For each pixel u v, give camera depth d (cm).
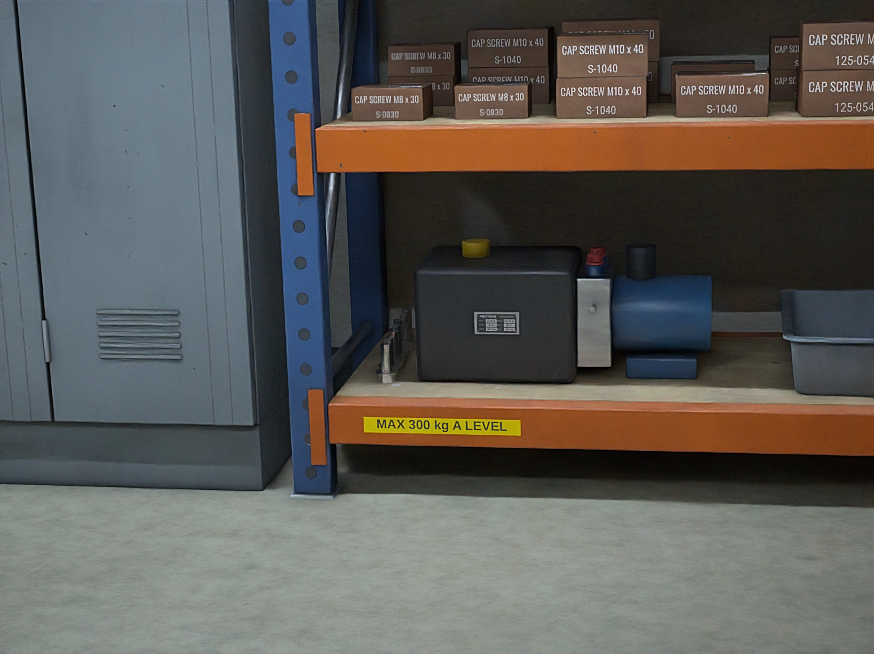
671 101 224.9
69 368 218.5
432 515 209.0
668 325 218.0
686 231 246.9
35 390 220.2
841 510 206.5
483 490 218.3
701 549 194.4
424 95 210.5
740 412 204.5
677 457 230.1
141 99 207.6
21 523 210.5
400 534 202.5
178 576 190.6
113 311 215.2
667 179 245.5
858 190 241.1
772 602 178.0
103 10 205.6
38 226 214.3
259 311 217.6
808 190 242.4
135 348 216.2
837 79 199.2
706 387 215.7
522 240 251.5
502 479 222.6
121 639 173.2
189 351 215.0
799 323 236.4
